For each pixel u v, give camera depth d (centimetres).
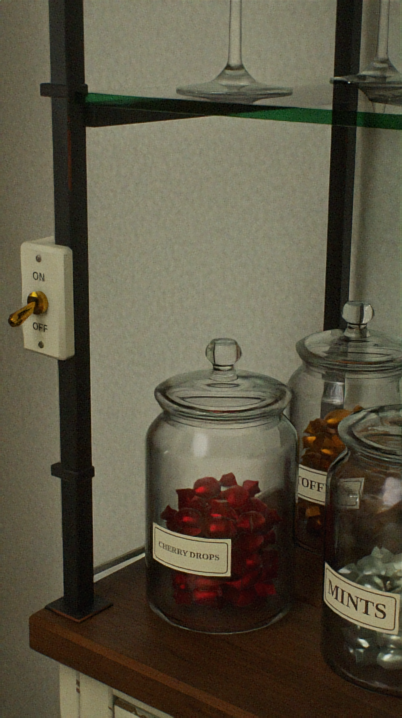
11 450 138.8
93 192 121.6
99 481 130.3
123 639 77.9
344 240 98.7
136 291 120.8
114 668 76.2
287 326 109.6
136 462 126.0
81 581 80.4
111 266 122.2
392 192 99.7
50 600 140.0
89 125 72.9
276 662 75.3
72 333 74.7
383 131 99.0
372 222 101.5
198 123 111.2
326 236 104.8
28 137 126.0
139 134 116.1
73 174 72.8
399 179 99.0
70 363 76.1
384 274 101.9
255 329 112.0
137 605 82.3
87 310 76.0
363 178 101.2
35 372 133.2
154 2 111.5
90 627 79.3
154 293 119.2
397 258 100.7
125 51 115.0
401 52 96.5
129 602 82.7
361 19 94.6
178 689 72.9
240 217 110.4
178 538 77.0
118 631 78.8
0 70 126.5
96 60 117.6
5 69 126.0
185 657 75.8
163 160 114.8
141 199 117.7
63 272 73.1
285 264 108.2
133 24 113.6
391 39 96.8
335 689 72.5
